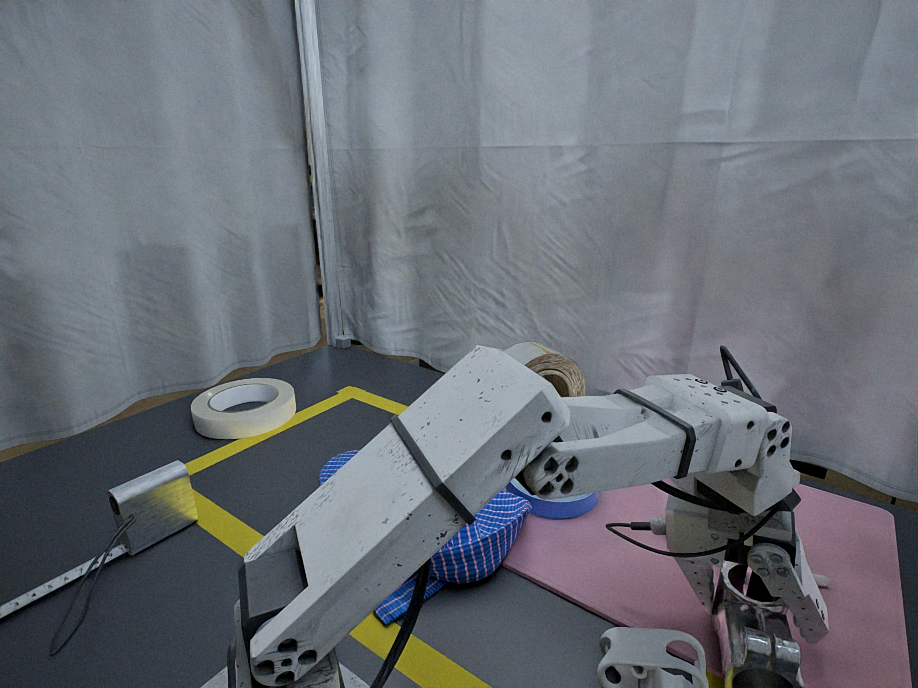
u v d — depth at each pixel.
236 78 0.684
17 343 0.549
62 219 0.557
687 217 0.520
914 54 0.404
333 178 0.812
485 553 0.378
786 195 0.473
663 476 0.231
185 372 0.705
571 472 0.203
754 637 0.281
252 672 0.170
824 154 0.447
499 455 0.185
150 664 0.326
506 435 0.183
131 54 0.583
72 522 0.453
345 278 0.869
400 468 0.196
